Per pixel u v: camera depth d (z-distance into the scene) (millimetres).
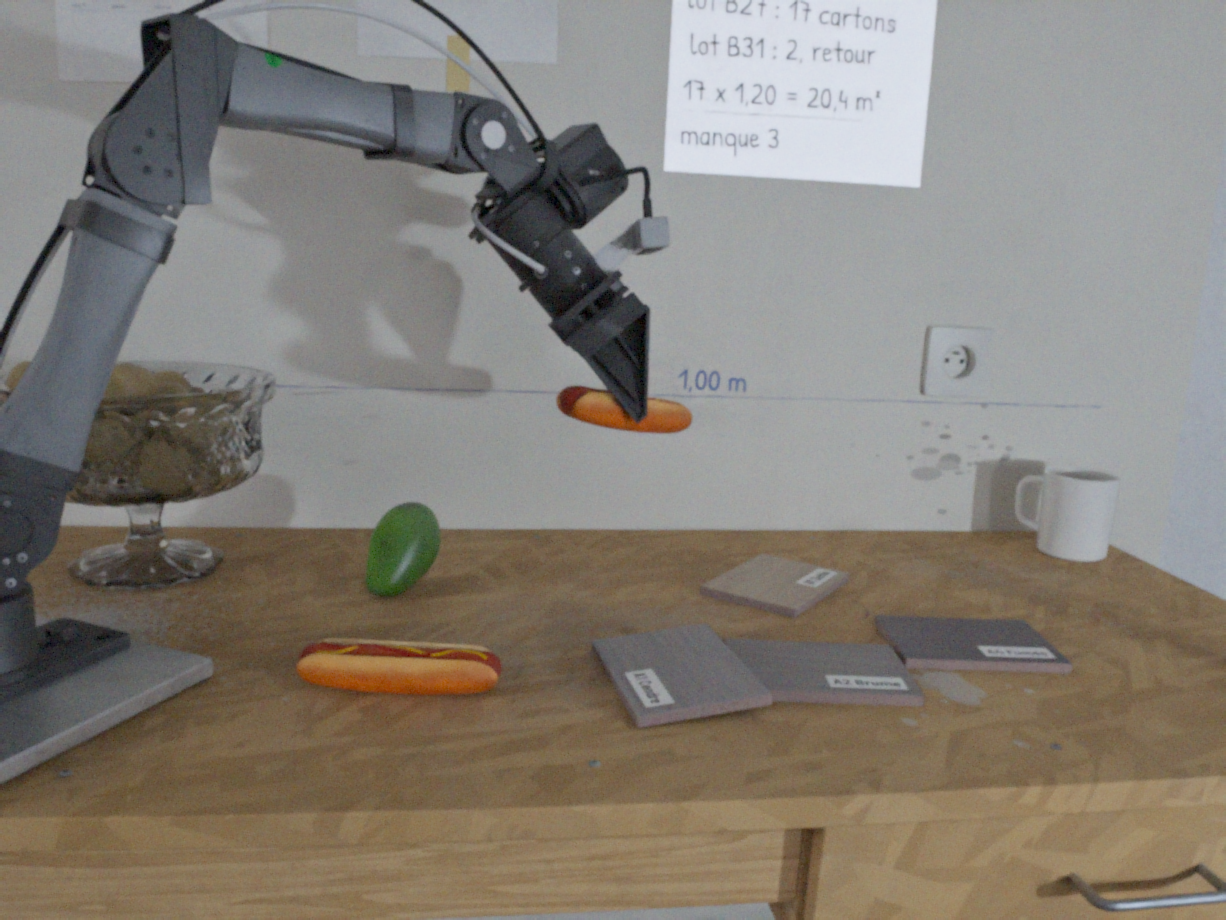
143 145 644
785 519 1225
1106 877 687
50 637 737
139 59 1019
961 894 673
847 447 1217
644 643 822
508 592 965
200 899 619
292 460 1129
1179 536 1308
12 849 559
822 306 1175
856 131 1137
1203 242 1225
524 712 720
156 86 642
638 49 1086
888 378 1205
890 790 635
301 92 703
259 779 613
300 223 1077
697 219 1134
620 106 1096
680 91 1101
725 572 1054
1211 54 1175
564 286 842
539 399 1153
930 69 1133
